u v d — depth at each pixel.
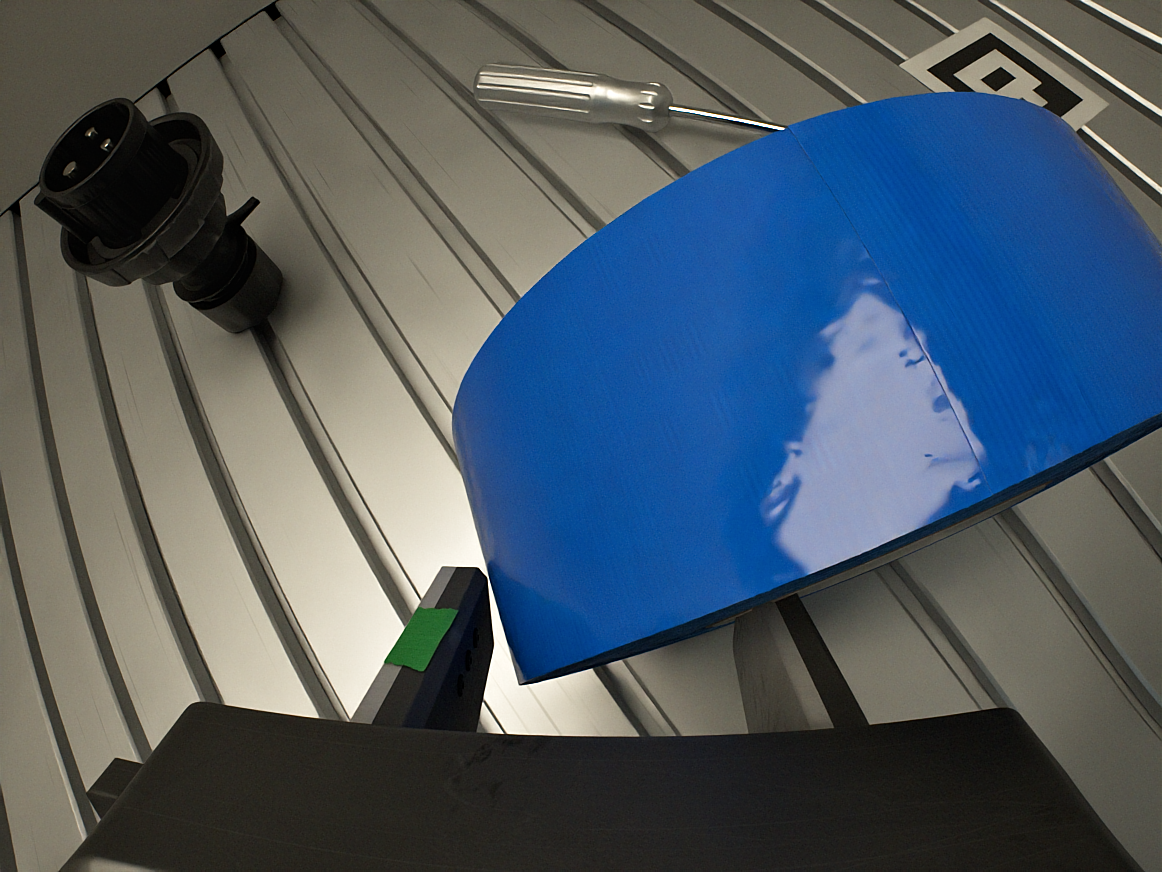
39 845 0.208
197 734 0.057
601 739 0.059
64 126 0.339
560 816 0.050
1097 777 0.166
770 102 0.271
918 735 0.056
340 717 0.224
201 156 0.192
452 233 0.285
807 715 0.076
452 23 0.322
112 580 0.243
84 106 0.338
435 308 0.259
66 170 0.172
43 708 0.229
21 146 0.330
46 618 0.242
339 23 0.343
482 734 0.060
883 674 0.191
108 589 0.242
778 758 0.056
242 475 0.248
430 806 0.051
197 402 0.279
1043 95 0.254
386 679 0.085
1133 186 0.232
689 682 0.201
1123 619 0.181
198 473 0.252
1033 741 0.053
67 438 0.273
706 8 0.312
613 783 0.054
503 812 0.051
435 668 0.090
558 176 0.272
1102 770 0.166
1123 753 0.167
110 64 0.330
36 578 0.250
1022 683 0.181
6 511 0.275
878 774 0.052
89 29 0.307
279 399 0.257
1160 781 0.162
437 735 0.060
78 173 0.174
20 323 0.309
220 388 0.264
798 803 0.050
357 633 0.221
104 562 0.246
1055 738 0.173
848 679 0.193
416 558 0.227
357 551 0.231
